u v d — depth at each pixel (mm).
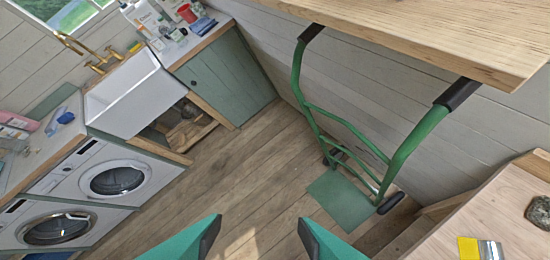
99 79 1425
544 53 140
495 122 402
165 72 1240
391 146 881
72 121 1230
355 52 582
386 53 493
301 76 1078
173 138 1969
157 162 1661
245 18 1046
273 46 1052
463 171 611
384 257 923
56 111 1339
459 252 387
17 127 1391
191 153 2006
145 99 1272
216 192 1691
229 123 1859
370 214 1229
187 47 1197
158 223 1744
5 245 1361
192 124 1980
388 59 504
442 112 311
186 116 1832
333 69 758
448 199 770
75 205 1483
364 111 826
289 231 1350
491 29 164
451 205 655
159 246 58
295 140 1668
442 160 656
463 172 616
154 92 1275
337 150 1308
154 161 1637
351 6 240
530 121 345
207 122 1860
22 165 1197
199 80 1342
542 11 155
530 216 362
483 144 470
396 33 197
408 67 473
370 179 1331
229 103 1617
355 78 689
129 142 1423
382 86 607
